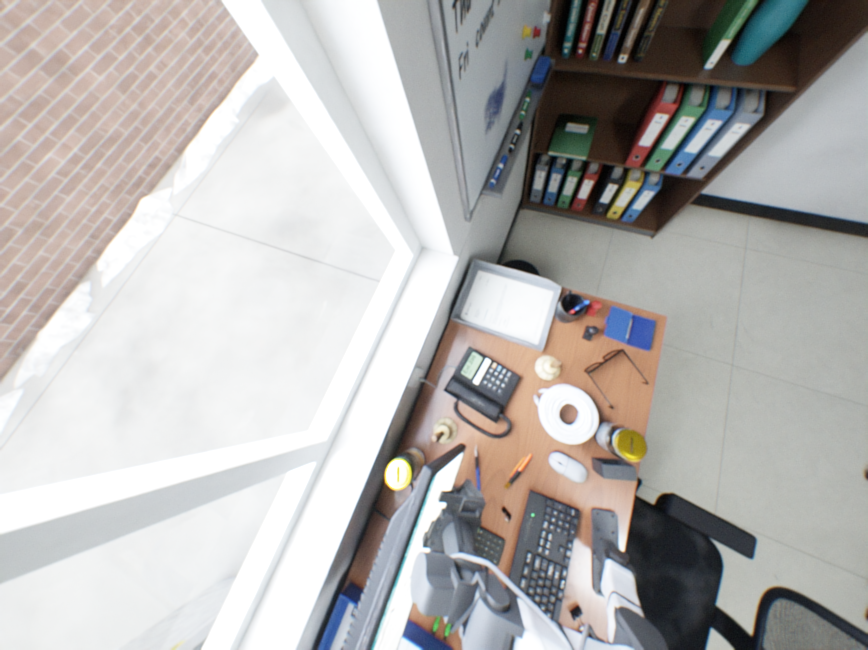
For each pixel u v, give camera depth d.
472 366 0.864
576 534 0.739
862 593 1.149
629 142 1.435
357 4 0.296
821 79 1.085
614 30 0.991
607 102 1.417
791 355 1.454
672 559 0.902
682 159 1.265
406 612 0.621
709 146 1.196
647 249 1.744
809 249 1.609
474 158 0.692
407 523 0.459
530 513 0.750
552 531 0.735
